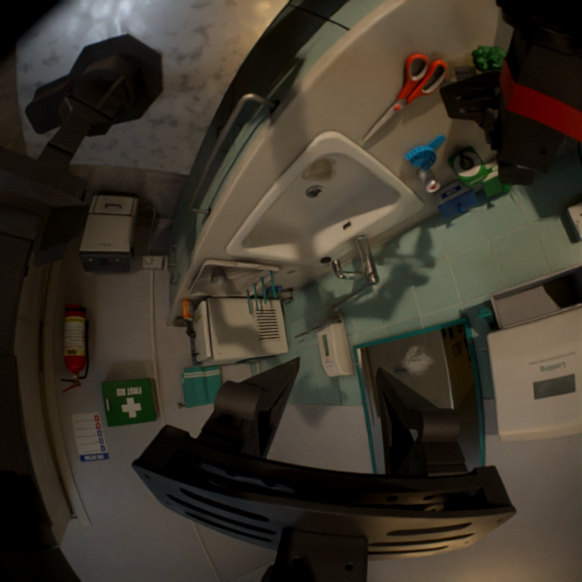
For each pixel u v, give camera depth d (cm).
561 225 31.1
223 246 64.3
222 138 36.9
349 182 61.2
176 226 125.3
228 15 13.9
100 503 77.3
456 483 6.0
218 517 6.5
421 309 68.9
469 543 5.4
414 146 34.9
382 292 80.7
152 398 120.9
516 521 34.3
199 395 133.8
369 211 62.4
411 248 70.2
